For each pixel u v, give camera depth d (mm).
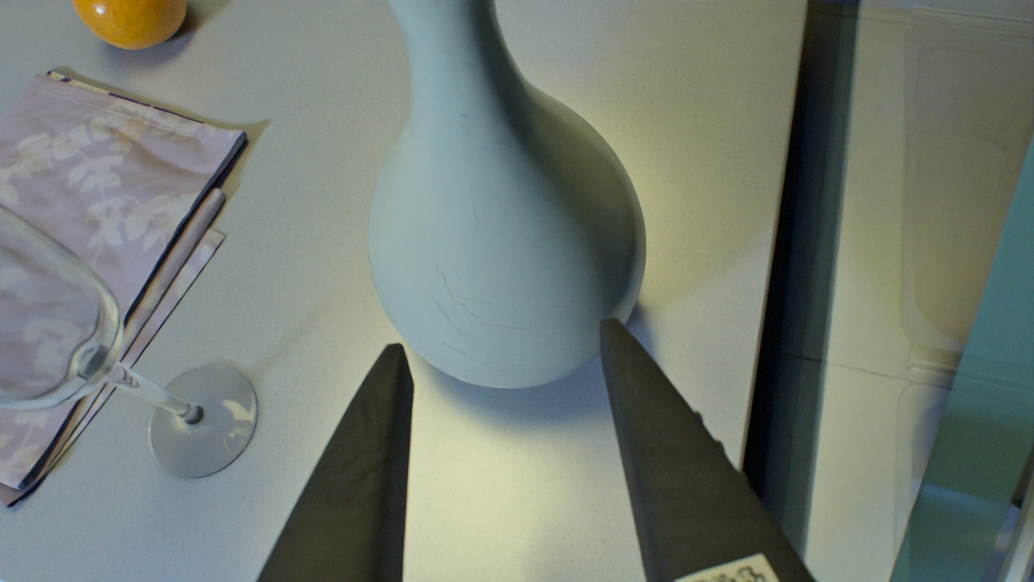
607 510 328
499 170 234
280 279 401
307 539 140
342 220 412
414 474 346
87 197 431
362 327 382
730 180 393
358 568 134
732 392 344
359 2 486
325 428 361
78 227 423
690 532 132
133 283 401
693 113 415
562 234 255
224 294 401
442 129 223
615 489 332
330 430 360
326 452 158
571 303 271
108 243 418
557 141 247
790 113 407
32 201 436
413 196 251
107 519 354
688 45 436
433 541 332
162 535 348
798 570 124
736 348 353
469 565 325
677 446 148
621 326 180
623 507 328
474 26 192
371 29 474
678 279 372
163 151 446
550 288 263
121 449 369
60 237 421
